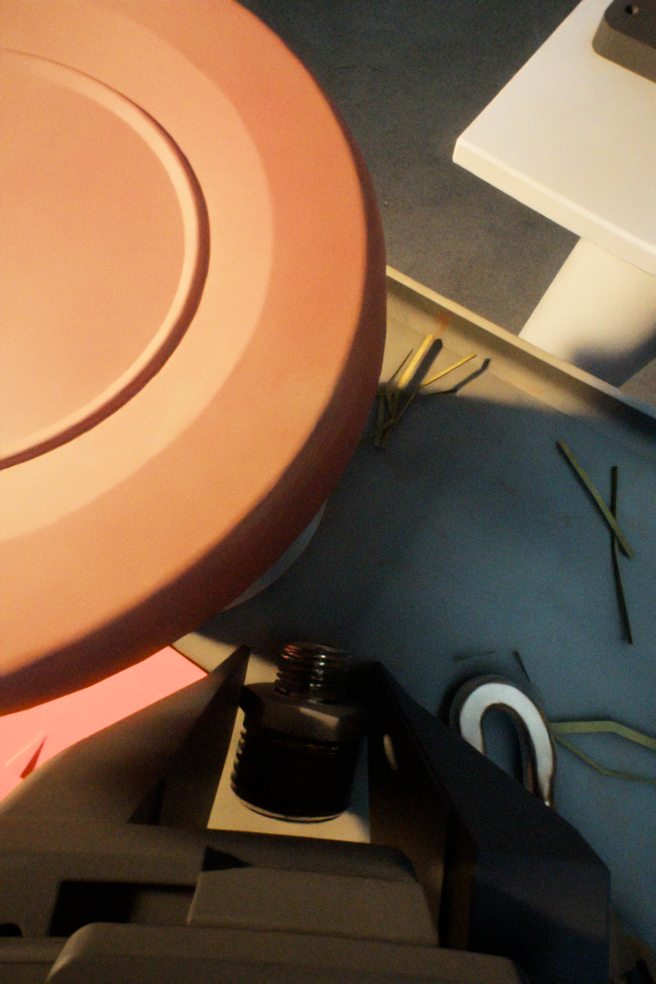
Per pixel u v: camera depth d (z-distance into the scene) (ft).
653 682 0.496
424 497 0.550
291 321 0.199
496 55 4.254
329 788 0.378
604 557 0.533
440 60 4.232
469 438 0.574
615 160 0.744
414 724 0.344
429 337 0.606
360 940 0.173
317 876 0.202
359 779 0.464
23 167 0.231
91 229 0.222
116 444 0.185
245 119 0.231
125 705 0.468
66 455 0.186
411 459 0.564
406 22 4.354
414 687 0.489
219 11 0.250
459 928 0.234
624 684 0.494
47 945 0.183
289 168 0.223
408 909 0.194
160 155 0.234
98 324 0.207
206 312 0.207
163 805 0.245
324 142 0.228
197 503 0.174
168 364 0.199
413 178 3.862
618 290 1.020
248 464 0.179
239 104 0.234
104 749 0.261
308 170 0.223
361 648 0.499
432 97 4.112
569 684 0.493
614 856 0.452
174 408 0.189
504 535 0.538
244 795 0.378
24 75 0.247
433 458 0.565
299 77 0.239
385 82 4.153
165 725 0.293
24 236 0.219
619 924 0.410
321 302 0.202
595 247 1.033
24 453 0.185
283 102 0.235
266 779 0.373
